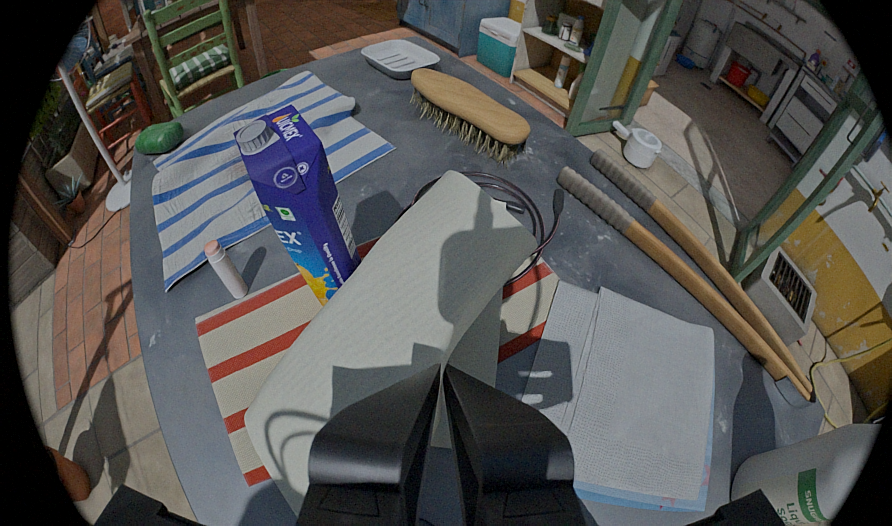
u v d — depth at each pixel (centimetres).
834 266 112.8
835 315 118.1
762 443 22.9
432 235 20.1
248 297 26.7
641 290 31.3
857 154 61.1
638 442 22.6
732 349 28.5
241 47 230.9
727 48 264.4
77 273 105.6
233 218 30.1
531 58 203.4
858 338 105.2
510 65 208.1
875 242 86.0
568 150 41.9
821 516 10.8
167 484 72.9
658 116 218.8
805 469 13.7
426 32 245.5
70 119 116.9
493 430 7.4
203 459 19.2
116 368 88.9
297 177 14.1
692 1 278.9
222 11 98.7
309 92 44.8
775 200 129.5
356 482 6.1
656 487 20.8
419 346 17.4
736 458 22.3
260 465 19.8
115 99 182.6
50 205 95.2
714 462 22.2
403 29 257.7
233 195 32.9
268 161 13.1
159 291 25.9
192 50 101.8
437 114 40.7
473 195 20.8
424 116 42.9
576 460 22.0
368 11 286.4
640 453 22.1
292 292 27.5
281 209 15.1
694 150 200.8
